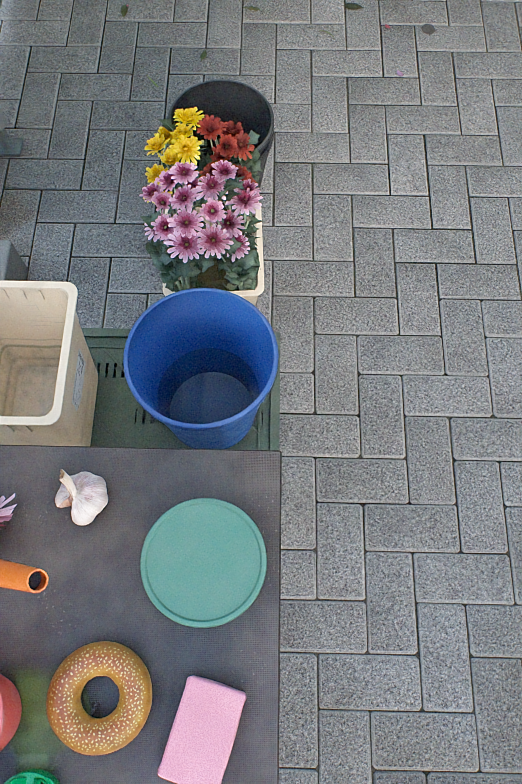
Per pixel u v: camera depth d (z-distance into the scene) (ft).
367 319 5.700
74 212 6.111
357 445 5.286
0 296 3.651
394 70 6.727
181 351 4.118
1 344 4.119
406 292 5.794
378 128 6.456
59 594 2.358
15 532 2.439
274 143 6.416
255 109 5.541
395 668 4.695
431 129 6.447
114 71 6.742
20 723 2.209
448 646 4.748
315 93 6.621
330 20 6.983
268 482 2.503
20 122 6.499
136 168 6.294
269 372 3.639
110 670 2.172
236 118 5.738
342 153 6.349
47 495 2.488
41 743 2.185
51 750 2.178
